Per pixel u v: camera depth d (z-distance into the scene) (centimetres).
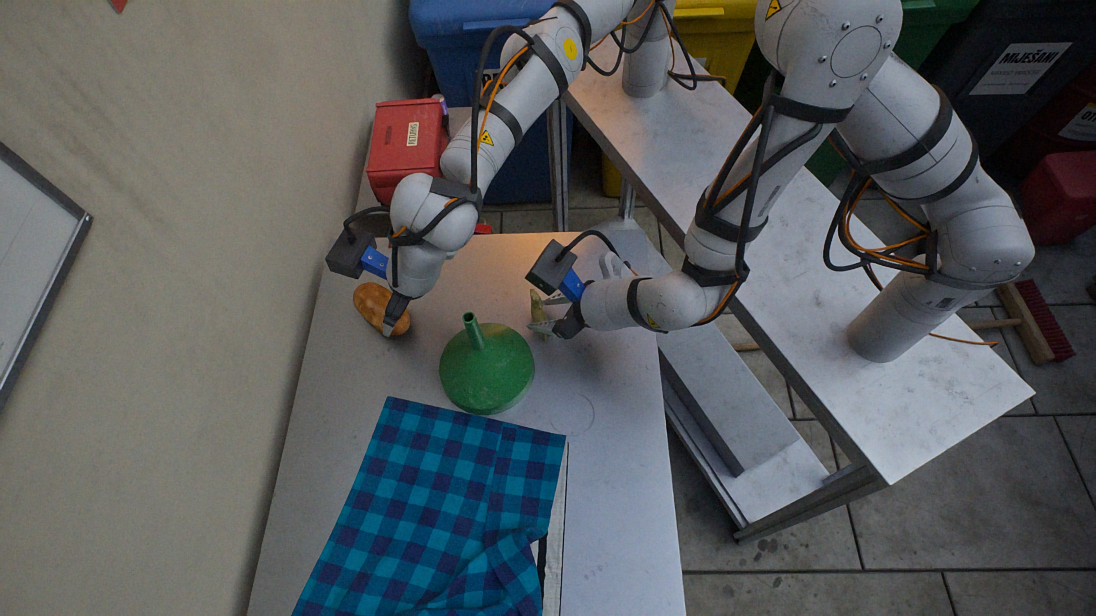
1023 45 159.9
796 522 120.2
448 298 101.2
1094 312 194.1
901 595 156.0
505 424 89.4
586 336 96.3
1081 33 155.9
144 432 66.3
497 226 223.4
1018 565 158.1
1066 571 157.1
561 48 77.0
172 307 71.5
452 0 147.7
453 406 91.4
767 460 160.4
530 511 82.7
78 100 58.4
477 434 88.7
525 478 85.0
